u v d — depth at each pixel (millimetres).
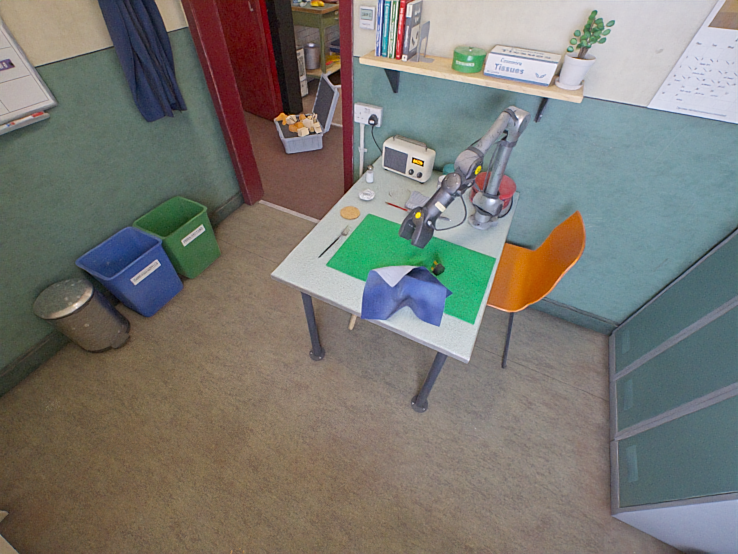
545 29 1115
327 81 3080
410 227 1120
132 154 1741
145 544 1229
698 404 1107
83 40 1392
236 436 1486
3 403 1564
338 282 1154
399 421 1543
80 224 1636
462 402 1608
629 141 1221
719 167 1154
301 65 3844
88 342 1666
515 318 1949
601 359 1779
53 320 1495
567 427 1539
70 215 1582
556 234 1484
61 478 1365
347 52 1456
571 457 1454
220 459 1423
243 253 2271
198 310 1944
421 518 1298
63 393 1601
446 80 1363
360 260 1223
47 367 1689
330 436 1493
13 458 1410
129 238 1863
